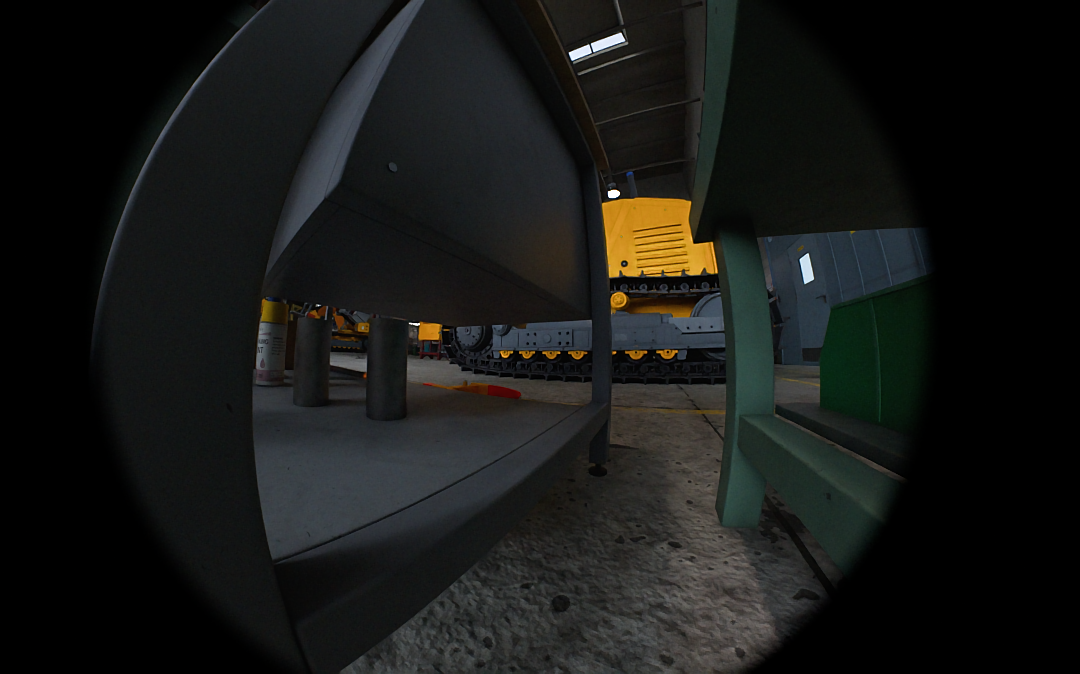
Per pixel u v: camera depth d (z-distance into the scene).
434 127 0.166
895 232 1.012
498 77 0.258
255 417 0.230
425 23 0.146
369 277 0.275
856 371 0.144
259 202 0.052
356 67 0.228
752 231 0.292
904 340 0.090
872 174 0.136
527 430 0.313
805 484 0.112
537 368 2.845
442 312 0.528
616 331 2.368
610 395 0.523
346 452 0.194
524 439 0.277
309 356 0.336
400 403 0.334
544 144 0.383
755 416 0.255
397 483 0.156
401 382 0.340
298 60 0.052
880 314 0.115
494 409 0.437
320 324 0.353
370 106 0.118
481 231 0.218
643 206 2.796
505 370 3.059
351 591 0.061
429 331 9.161
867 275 1.427
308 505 0.108
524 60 0.321
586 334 2.518
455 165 0.189
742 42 0.088
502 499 0.151
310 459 0.165
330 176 0.121
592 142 0.551
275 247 0.230
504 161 0.260
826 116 0.109
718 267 0.354
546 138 0.396
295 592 0.053
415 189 0.154
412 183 0.151
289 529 0.084
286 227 0.198
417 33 0.141
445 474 0.180
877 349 0.117
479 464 0.204
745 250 0.297
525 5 0.244
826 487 0.090
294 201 0.202
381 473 0.167
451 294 0.364
